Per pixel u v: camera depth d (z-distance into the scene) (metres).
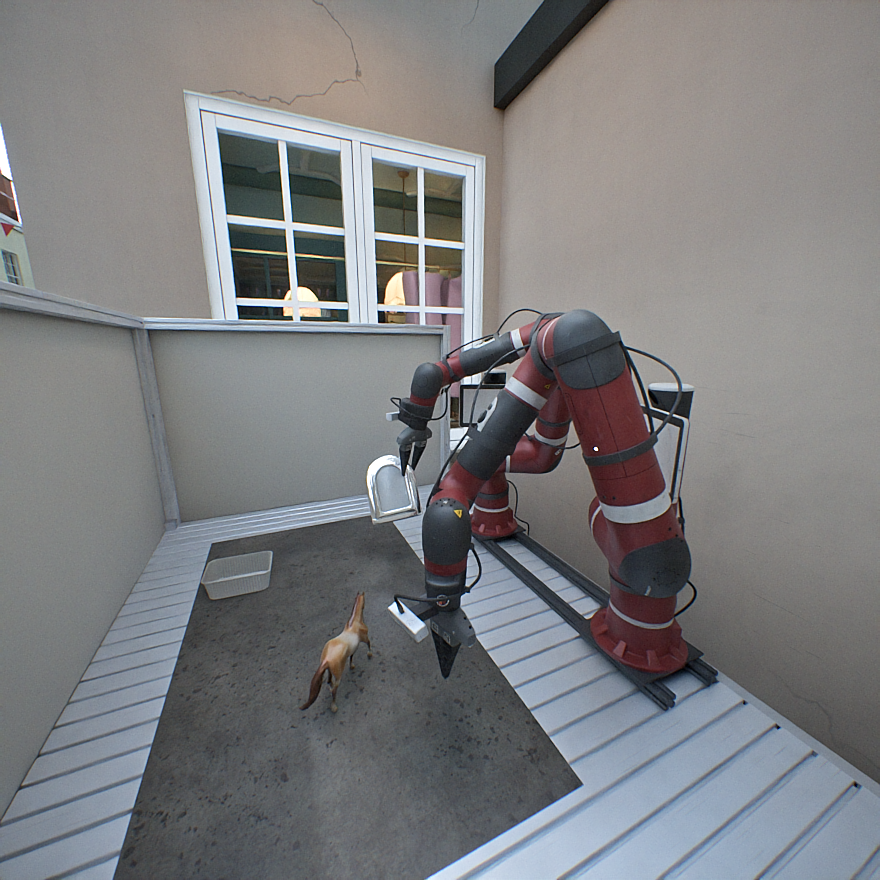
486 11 1.756
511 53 1.696
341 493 1.874
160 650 0.916
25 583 0.693
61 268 1.365
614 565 0.675
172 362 1.480
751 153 0.956
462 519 0.681
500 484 1.412
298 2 1.475
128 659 0.888
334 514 1.686
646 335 1.280
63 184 1.322
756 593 1.041
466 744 0.696
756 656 1.054
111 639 0.950
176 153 1.426
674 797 0.611
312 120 1.593
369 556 1.339
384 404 1.870
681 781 0.633
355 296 1.816
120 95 1.331
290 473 1.754
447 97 1.768
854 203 0.795
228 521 1.616
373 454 1.900
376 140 1.706
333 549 1.386
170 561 1.307
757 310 0.978
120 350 1.256
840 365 0.841
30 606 0.699
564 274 1.608
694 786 0.636
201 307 1.560
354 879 0.514
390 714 0.754
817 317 0.870
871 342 0.793
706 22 1.018
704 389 1.121
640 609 0.824
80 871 0.528
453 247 1.965
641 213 1.254
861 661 0.851
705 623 1.182
